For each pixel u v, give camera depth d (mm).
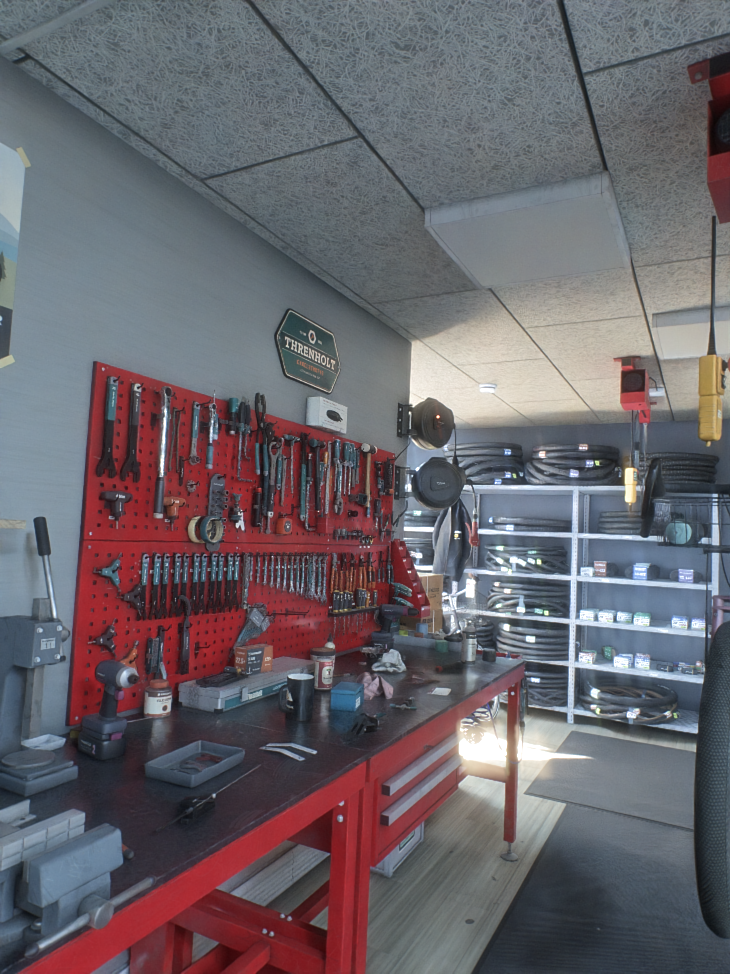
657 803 3744
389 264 2706
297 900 2602
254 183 2122
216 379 2288
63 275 1744
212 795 1287
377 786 1840
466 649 2921
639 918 2574
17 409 1632
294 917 1836
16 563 1633
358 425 3213
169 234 2083
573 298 2986
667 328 3137
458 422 6290
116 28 1485
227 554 2319
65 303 1750
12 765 1359
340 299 3047
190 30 1481
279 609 2605
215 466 2260
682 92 1608
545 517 6182
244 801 1346
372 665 2712
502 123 1759
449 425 3737
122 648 1909
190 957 1956
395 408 3589
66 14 1437
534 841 3212
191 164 2028
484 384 4674
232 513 2340
